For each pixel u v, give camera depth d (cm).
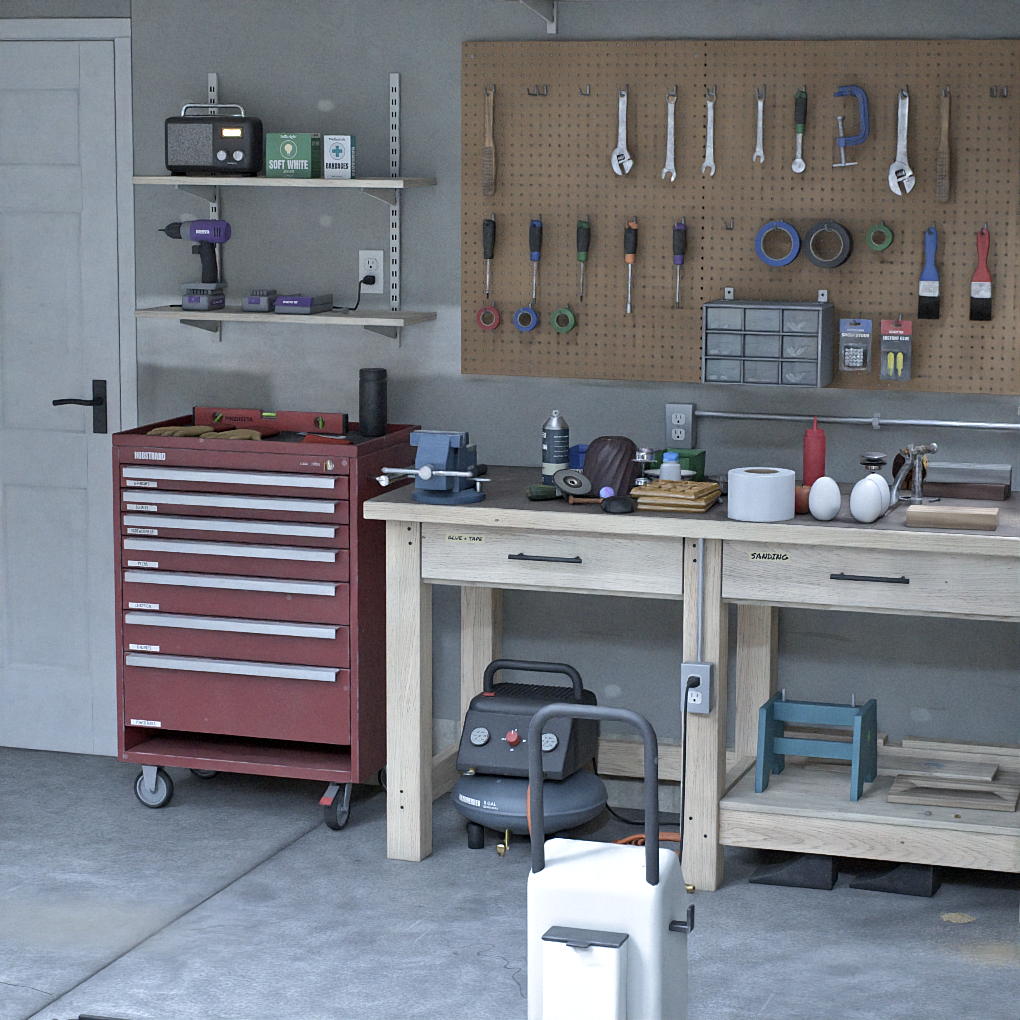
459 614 701.0
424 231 688.6
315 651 662.8
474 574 627.9
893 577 595.3
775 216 655.6
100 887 621.5
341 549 656.7
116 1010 537.4
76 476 733.8
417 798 641.0
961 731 661.8
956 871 637.5
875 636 665.4
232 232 706.2
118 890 619.2
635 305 670.5
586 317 675.2
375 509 626.1
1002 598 588.0
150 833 667.6
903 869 617.4
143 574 671.4
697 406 671.7
